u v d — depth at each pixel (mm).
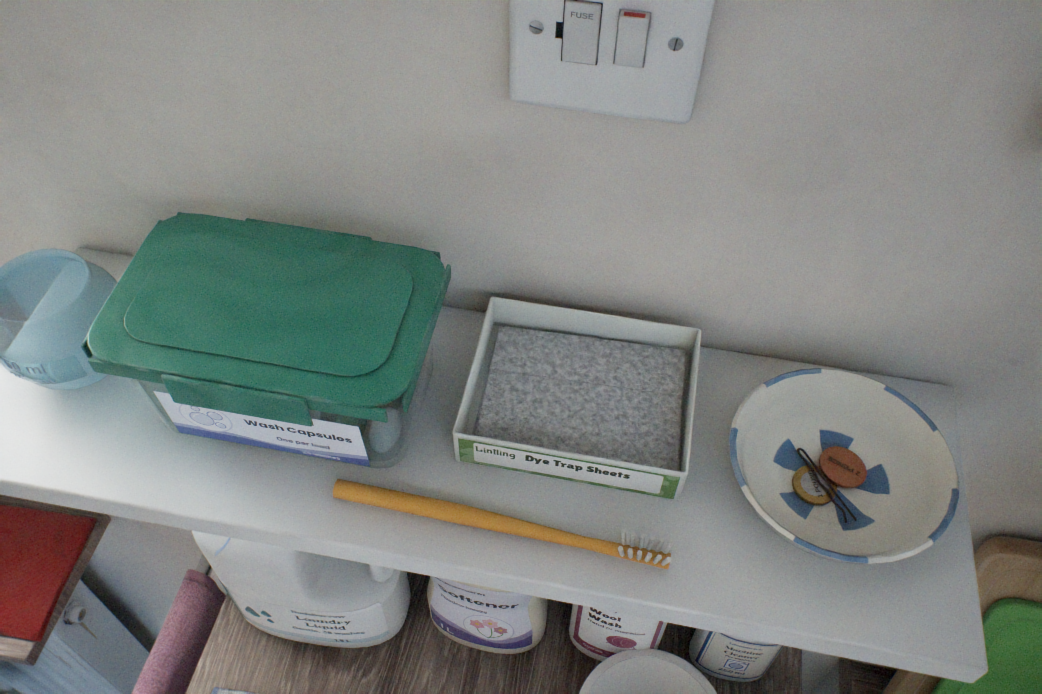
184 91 474
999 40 366
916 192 433
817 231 464
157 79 471
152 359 437
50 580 908
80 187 552
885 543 459
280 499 486
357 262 474
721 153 437
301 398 425
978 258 457
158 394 468
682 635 858
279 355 437
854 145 419
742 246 482
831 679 903
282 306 456
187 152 510
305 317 451
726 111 418
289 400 425
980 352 510
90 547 944
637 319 525
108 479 493
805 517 472
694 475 497
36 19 456
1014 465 587
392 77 440
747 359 545
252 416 467
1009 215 433
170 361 436
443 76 433
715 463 501
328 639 825
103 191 551
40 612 888
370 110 459
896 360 529
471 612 781
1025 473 591
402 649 848
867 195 440
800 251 477
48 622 887
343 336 444
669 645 852
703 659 814
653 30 382
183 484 491
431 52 424
